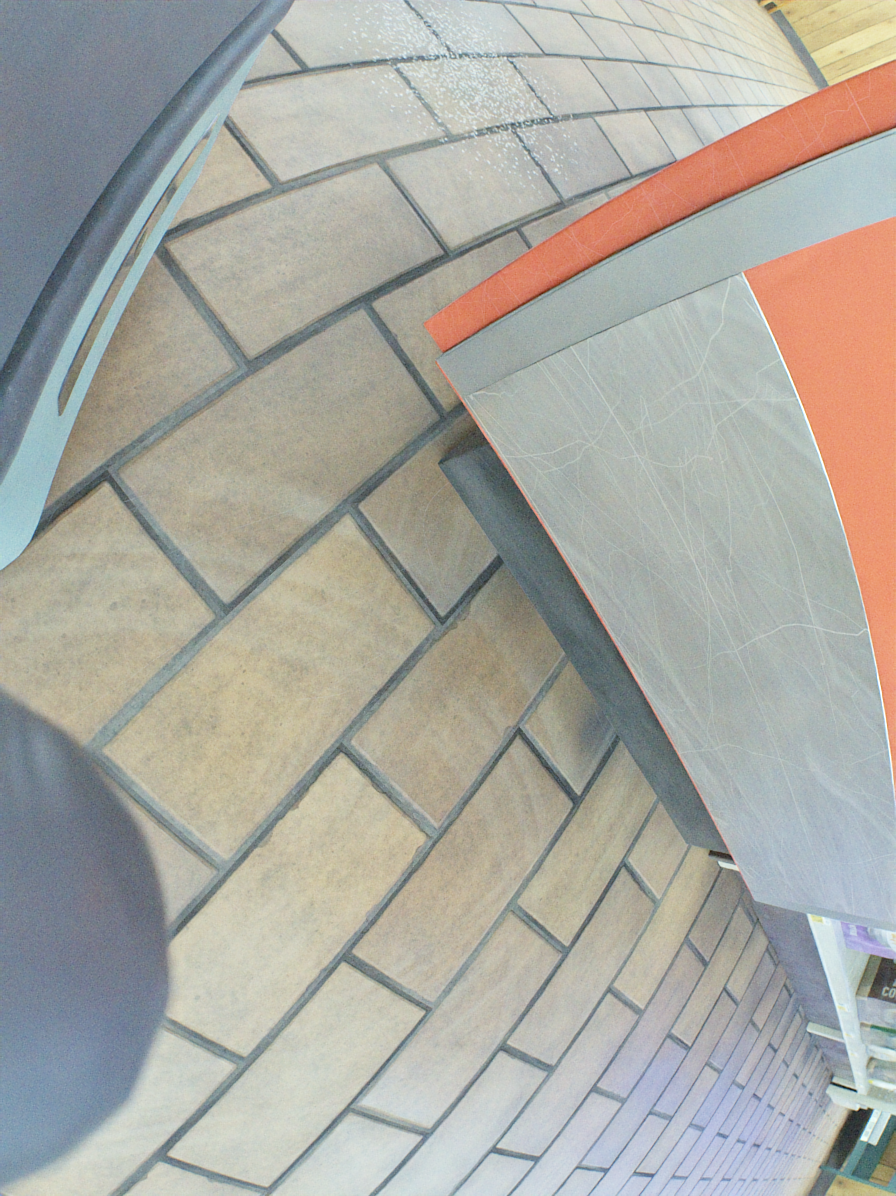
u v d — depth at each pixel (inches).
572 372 8.72
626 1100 19.53
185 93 4.63
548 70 20.73
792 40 101.67
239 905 11.29
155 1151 8.86
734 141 4.91
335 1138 11.68
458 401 15.81
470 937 14.92
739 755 12.64
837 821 11.72
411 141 15.48
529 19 20.63
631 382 8.16
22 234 3.19
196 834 10.95
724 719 12.14
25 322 3.87
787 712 10.62
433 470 15.15
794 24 97.31
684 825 20.55
